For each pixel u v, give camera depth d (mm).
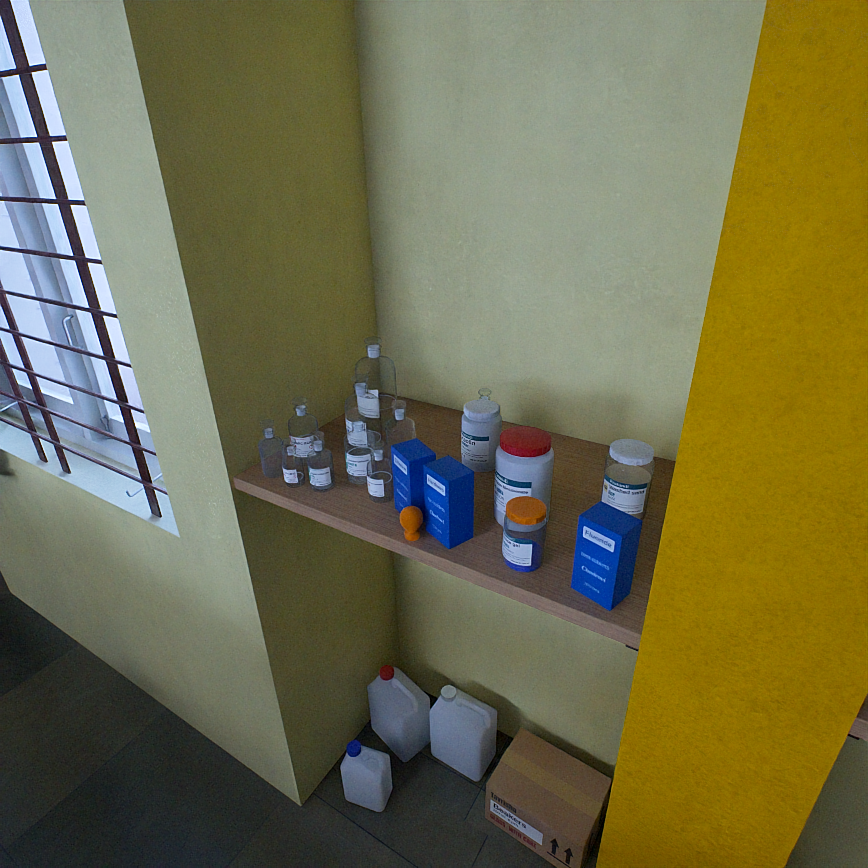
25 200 1240
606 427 1303
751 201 529
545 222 1190
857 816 1359
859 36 448
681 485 677
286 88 1124
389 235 1408
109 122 967
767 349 571
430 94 1212
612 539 806
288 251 1222
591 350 1248
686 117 987
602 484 1169
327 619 1662
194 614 1614
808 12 458
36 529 2076
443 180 1274
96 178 1049
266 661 1485
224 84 1010
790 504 619
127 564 1735
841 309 525
